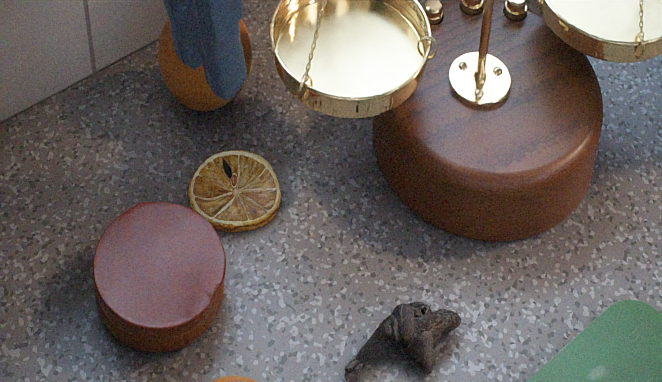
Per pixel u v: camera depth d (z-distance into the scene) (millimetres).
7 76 605
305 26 595
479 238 577
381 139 595
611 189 604
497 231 573
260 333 540
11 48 598
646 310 541
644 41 578
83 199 587
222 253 544
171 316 520
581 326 549
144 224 549
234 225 574
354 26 596
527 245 579
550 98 592
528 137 574
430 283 562
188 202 588
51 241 569
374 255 571
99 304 531
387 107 556
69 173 598
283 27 594
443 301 555
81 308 545
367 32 594
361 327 544
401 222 585
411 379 527
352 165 608
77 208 583
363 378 527
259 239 575
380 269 566
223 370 527
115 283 527
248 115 628
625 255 577
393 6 606
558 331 547
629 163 616
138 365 527
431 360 526
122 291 525
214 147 613
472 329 546
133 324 516
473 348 539
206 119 625
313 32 592
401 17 602
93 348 531
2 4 581
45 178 595
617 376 518
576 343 528
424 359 525
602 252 578
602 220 591
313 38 590
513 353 538
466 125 578
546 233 584
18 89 614
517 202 562
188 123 623
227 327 541
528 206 566
